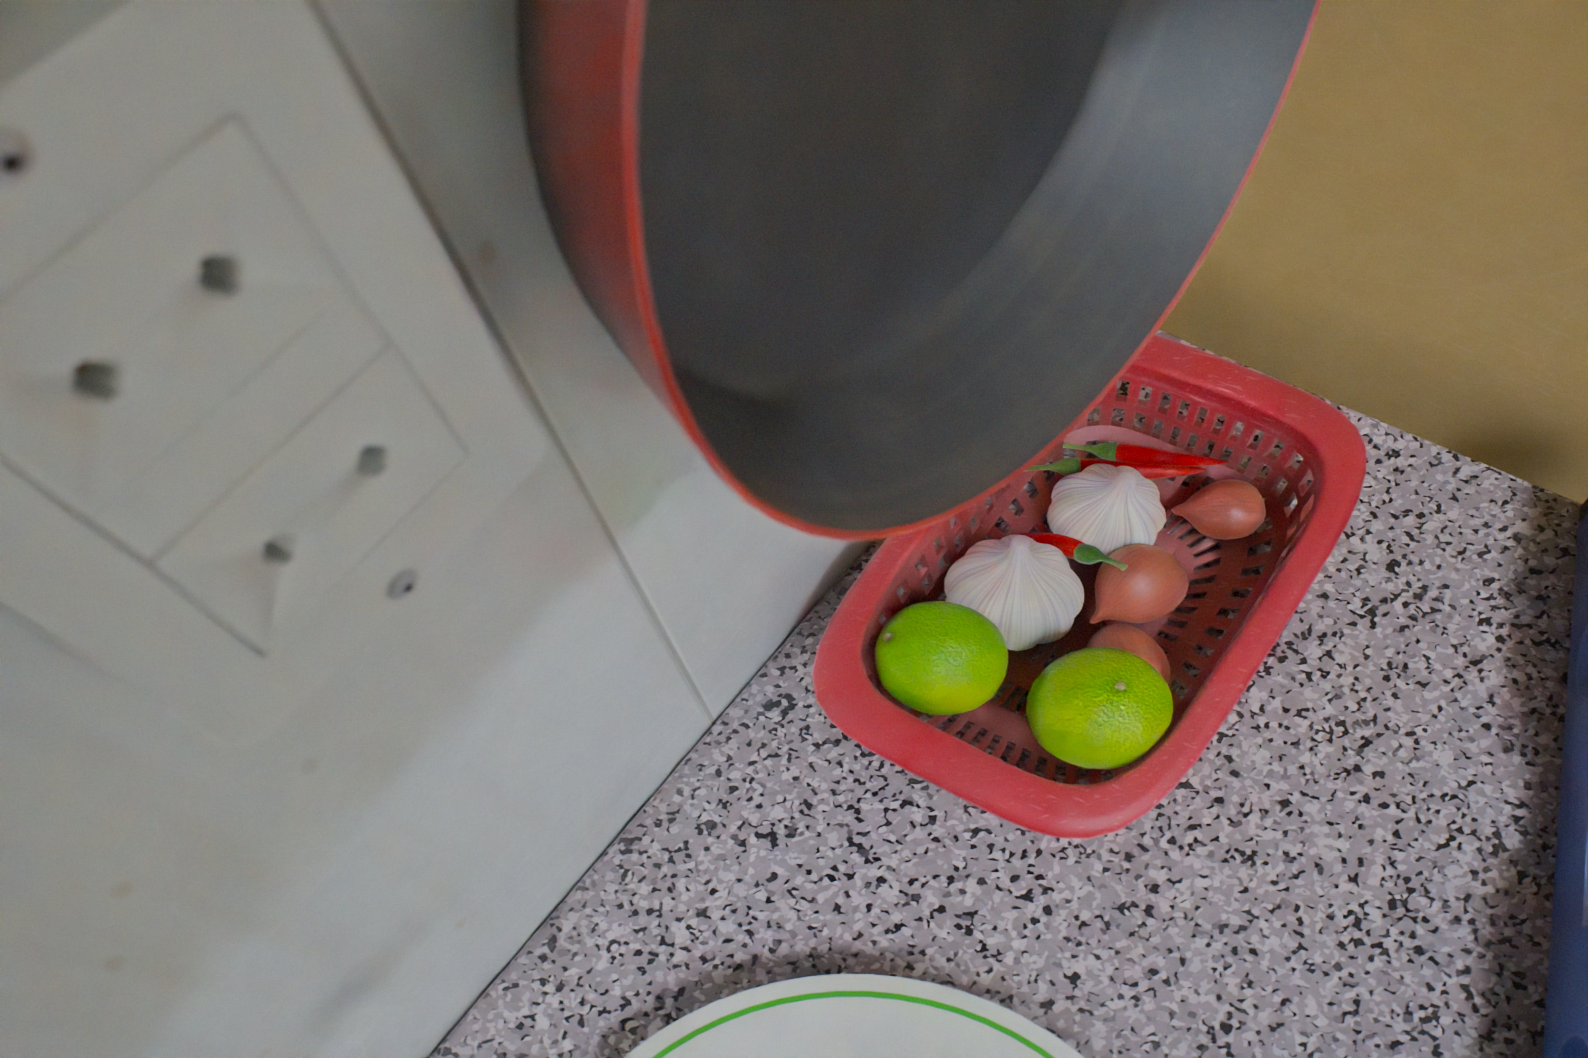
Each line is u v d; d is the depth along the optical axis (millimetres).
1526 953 459
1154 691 451
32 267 151
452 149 249
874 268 340
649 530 395
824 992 450
